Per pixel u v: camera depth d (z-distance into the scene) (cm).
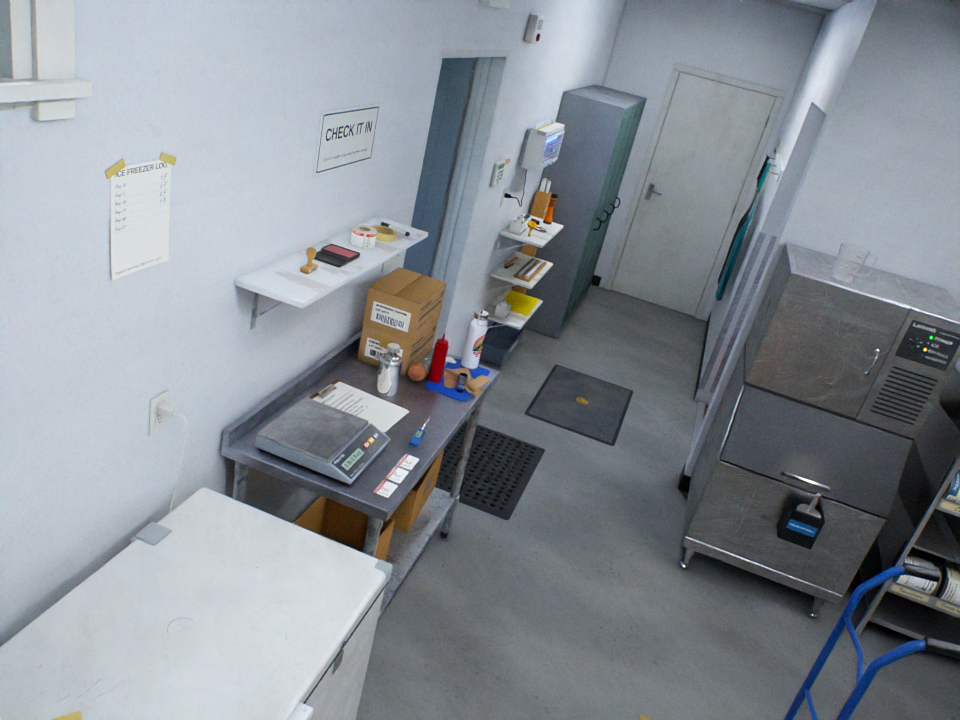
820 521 343.5
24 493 169.2
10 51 130.4
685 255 722.4
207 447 238.6
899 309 326.8
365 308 305.4
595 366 587.1
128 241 173.3
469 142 415.5
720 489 363.3
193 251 198.1
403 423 279.9
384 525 303.3
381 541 294.4
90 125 152.2
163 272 189.3
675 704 310.3
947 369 329.4
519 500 410.8
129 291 179.8
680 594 371.6
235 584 197.1
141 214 174.5
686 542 378.9
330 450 244.0
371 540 243.5
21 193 142.2
